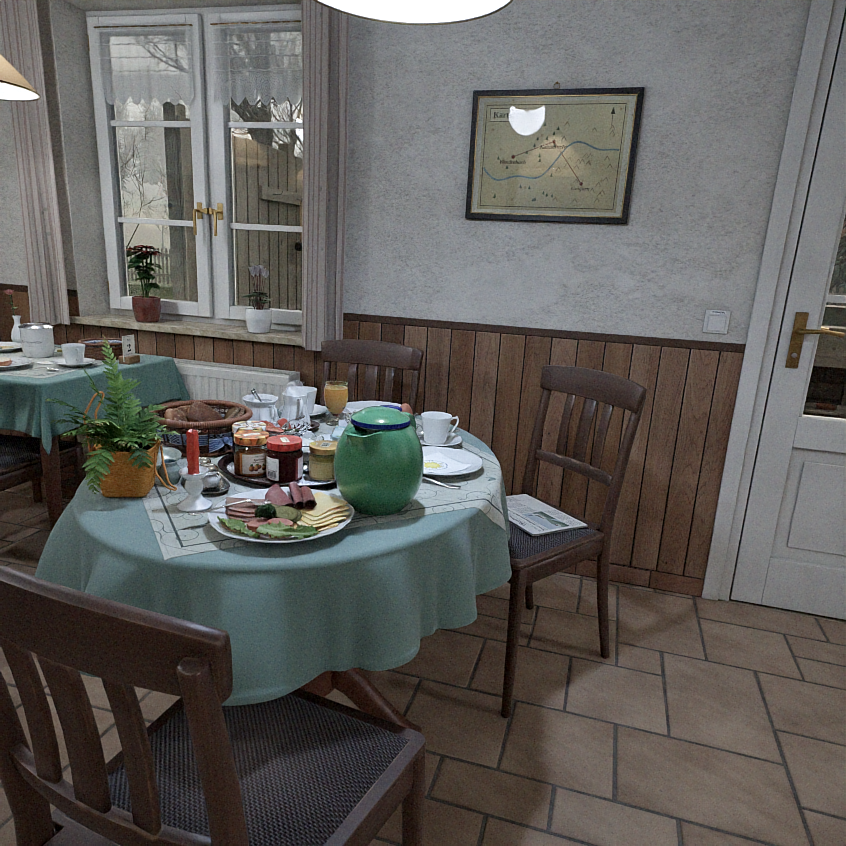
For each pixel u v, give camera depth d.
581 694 1.946
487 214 2.434
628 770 1.669
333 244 2.575
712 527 2.484
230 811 0.655
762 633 2.331
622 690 1.975
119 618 0.592
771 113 2.139
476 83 2.365
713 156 2.211
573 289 2.432
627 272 2.367
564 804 1.554
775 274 2.226
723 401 2.371
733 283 2.280
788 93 2.115
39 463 2.355
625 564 2.612
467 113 2.397
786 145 2.135
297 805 0.931
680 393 2.406
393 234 2.575
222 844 0.666
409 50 2.404
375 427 1.183
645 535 2.563
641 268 2.351
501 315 2.529
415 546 1.145
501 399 2.600
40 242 2.944
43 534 2.797
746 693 1.998
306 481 1.382
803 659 2.191
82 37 2.929
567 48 2.259
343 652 1.091
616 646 2.202
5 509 3.027
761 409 2.351
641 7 2.173
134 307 2.973
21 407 2.211
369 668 1.098
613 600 2.495
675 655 2.168
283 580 1.027
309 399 1.902
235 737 1.047
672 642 2.241
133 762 0.684
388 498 1.195
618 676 2.040
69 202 2.957
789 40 2.084
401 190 2.527
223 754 0.626
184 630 0.585
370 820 0.966
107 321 3.000
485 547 1.360
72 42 2.883
